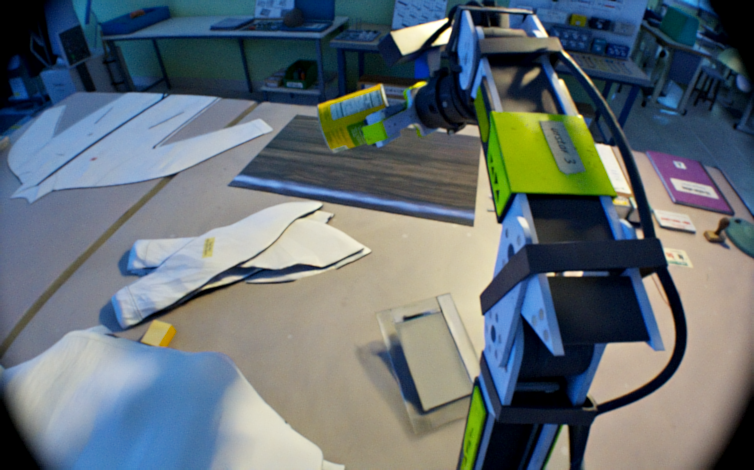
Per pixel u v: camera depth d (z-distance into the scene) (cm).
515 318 20.4
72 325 67.9
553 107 25.7
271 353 65.0
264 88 312.5
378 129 40.3
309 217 91.7
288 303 73.2
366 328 68.9
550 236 19.6
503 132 23.6
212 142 121.8
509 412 22.7
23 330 66.1
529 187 21.0
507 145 22.9
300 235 83.2
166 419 39.1
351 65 340.5
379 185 103.2
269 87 313.5
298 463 43.1
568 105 25.5
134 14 311.0
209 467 35.9
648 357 63.3
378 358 64.4
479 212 94.7
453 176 106.6
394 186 102.8
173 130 129.7
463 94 37.9
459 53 34.8
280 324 69.5
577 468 24.1
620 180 106.2
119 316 67.5
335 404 58.3
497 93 26.1
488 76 27.3
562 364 21.3
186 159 113.9
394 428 55.5
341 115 50.5
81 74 309.7
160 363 46.3
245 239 80.3
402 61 38.7
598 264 17.6
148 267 77.5
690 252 83.7
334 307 72.5
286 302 73.4
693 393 57.3
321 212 93.6
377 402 58.6
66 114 148.4
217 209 95.5
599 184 21.2
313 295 74.7
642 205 19.1
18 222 92.2
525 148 22.8
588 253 17.9
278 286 76.4
